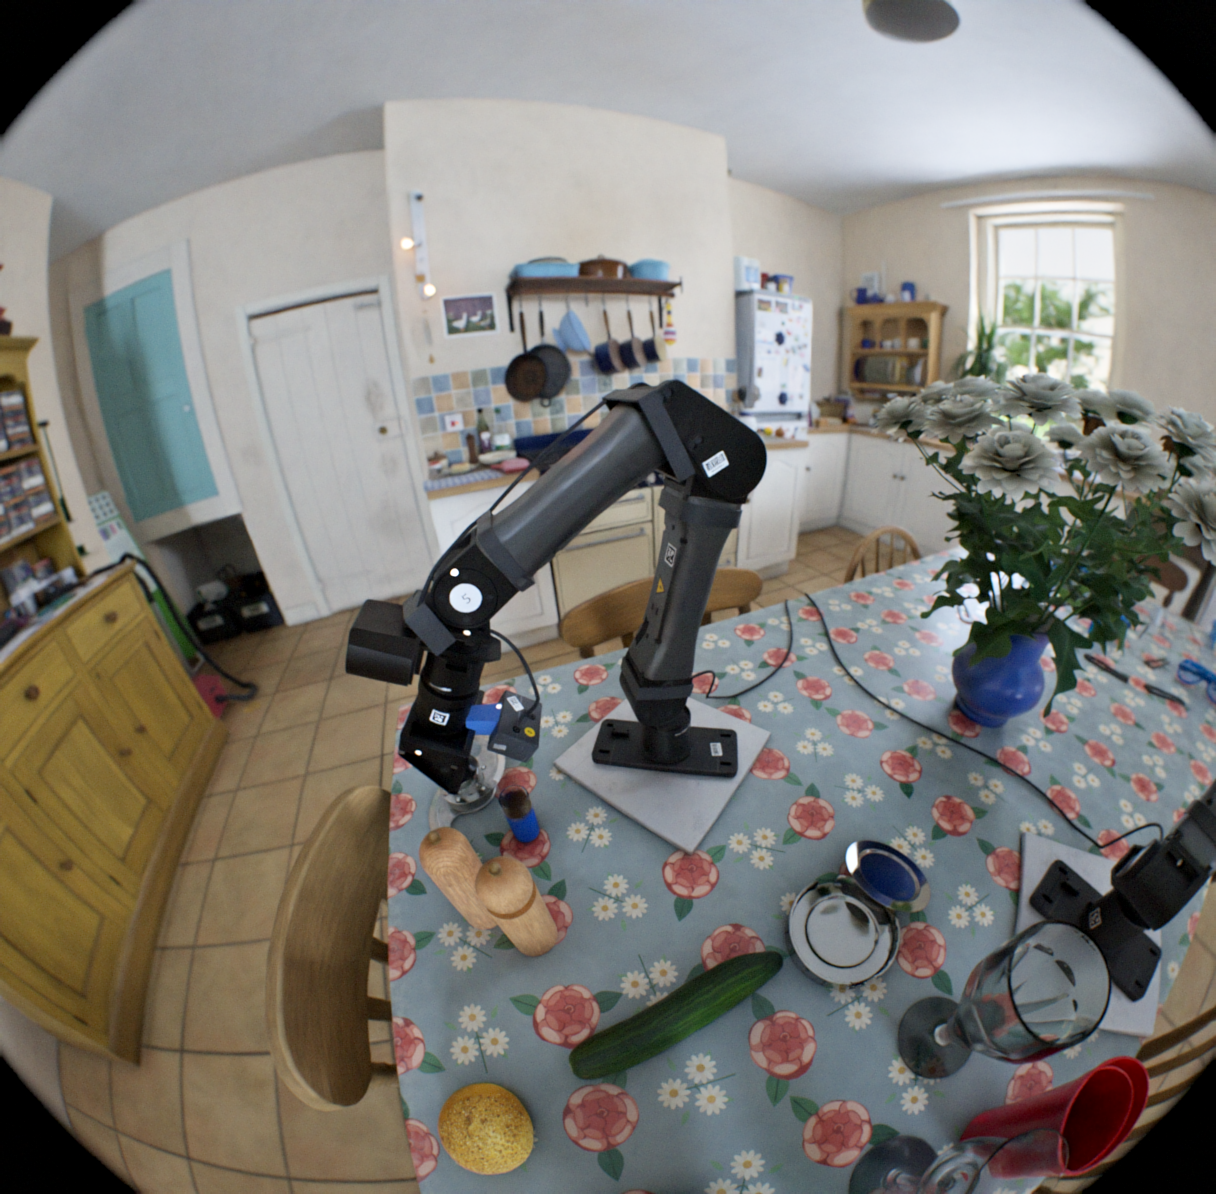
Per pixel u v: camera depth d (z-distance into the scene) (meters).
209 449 1.843
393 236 1.493
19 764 0.432
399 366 2.149
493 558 0.314
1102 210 0.951
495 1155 0.138
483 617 0.344
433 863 0.269
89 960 0.380
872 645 0.686
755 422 2.433
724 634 0.764
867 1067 0.183
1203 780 0.240
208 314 1.539
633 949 0.310
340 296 1.867
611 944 0.316
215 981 0.623
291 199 1.449
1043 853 0.286
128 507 1.699
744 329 2.402
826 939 0.283
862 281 2.794
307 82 0.787
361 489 2.375
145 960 0.567
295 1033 0.199
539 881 0.377
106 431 1.463
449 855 0.274
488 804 0.467
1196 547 1.116
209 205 1.231
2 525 0.555
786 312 2.336
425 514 2.596
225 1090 0.366
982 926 0.254
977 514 0.394
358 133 1.294
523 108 1.367
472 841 0.420
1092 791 0.328
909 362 2.690
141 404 1.529
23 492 0.653
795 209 2.556
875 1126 0.136
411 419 2.317
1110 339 1.375
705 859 0.387
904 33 0.306
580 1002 0.269
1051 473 0.221
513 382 1.985
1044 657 0.576
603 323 2.084
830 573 2.621
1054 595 0.332
